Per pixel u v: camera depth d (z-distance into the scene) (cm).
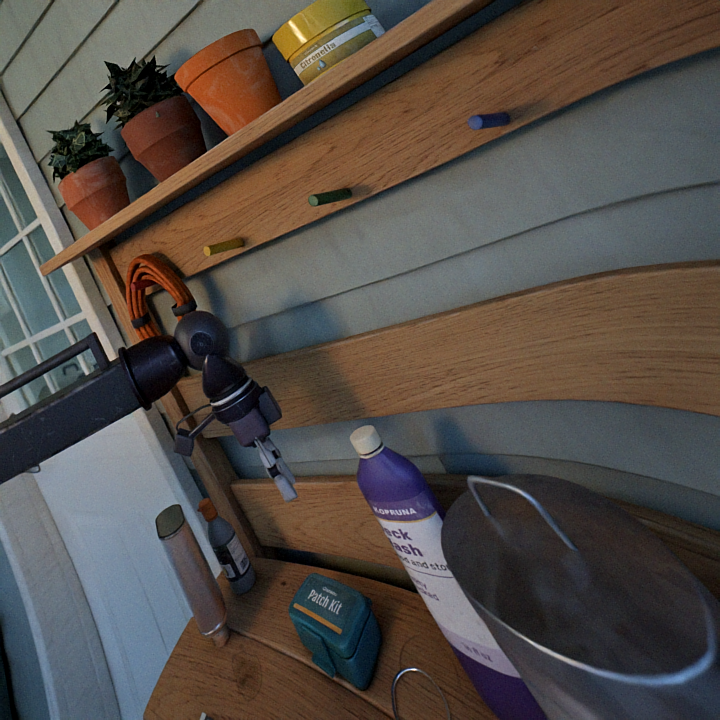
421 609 70.3
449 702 63.5
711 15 45.0
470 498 56.4
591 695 44.4
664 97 50.5
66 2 109.0
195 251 90.9
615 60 48.8
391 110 63.9
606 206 55.0
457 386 64.5
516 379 59.8
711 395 50.8
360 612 69.4
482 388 62.5
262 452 68.3
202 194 87.3
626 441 58.3
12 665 203.0
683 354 50.8
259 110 68.1
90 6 103.4
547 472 64.2
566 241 57.8
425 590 62.7
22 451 71.1
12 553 178.3
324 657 69.6
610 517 50.3
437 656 66.3
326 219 77.7
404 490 62.3
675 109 50.2
